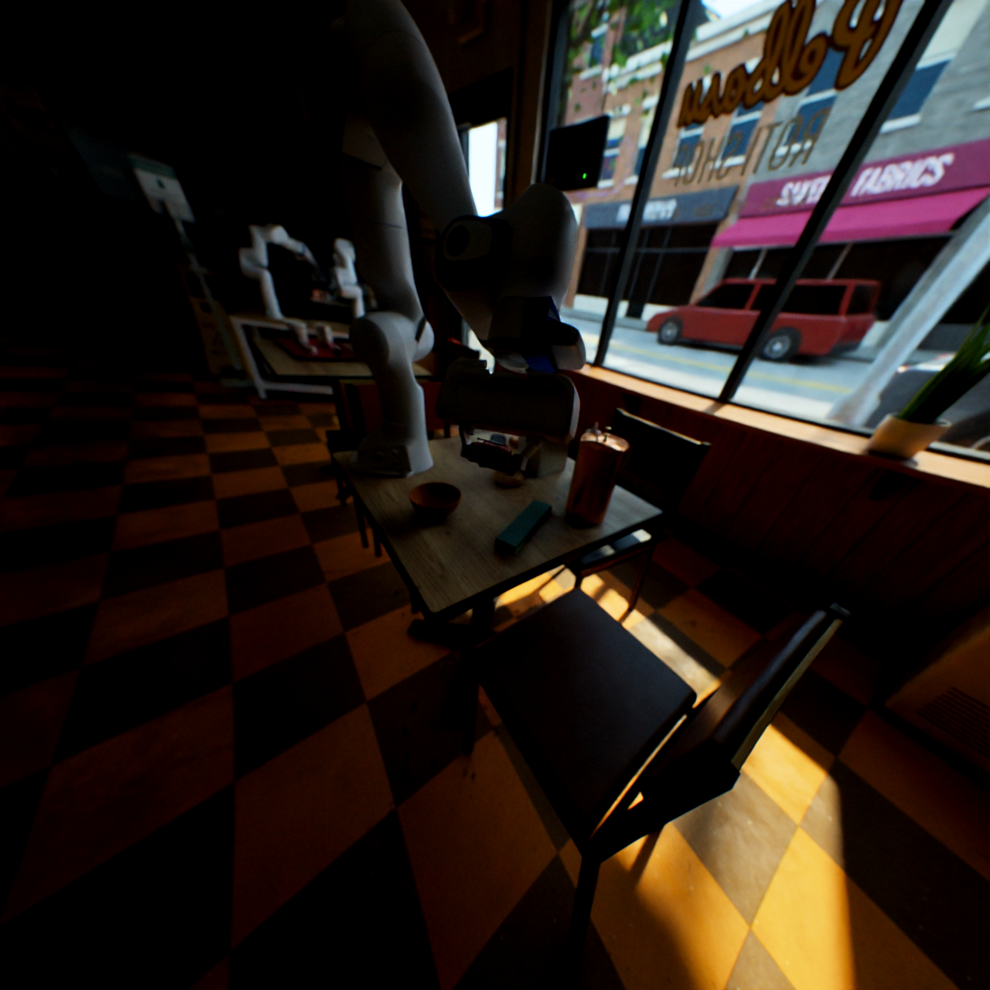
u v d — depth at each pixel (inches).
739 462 73.83
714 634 62.79
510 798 40.90
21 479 79.33
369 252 29.29
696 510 83.16
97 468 84.78
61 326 161.98
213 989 31.88
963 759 51.89
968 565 56.69
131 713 45.71
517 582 27.67
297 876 35.88
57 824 38.68
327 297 143.74
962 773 51.41
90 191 236.79
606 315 92.05
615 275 88.01
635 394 79.54
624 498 39.78
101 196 238.63
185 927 33.94
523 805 40.59
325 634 54.58
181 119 241.70
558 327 16.33
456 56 114.31
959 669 49.32
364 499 34.01
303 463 96.28
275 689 48.01
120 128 233.60
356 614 57.80
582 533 33.14
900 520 59.89
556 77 93.04
